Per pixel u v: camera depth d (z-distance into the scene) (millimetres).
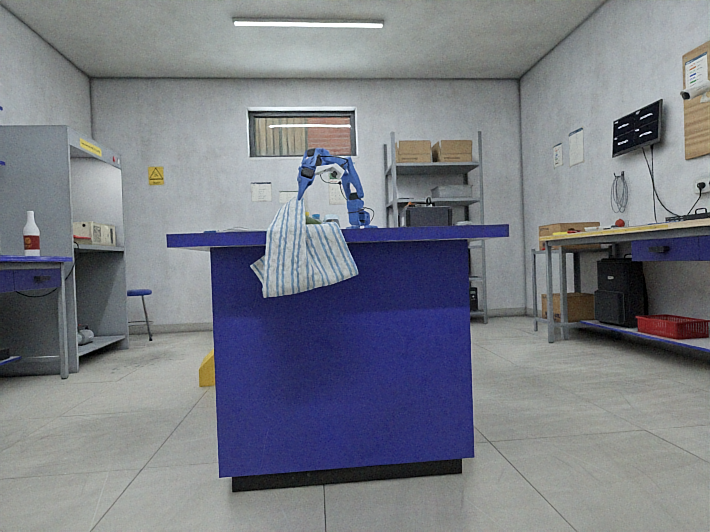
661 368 2455
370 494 1243
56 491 1324
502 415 1820
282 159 4526
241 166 4487
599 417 1760
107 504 1241
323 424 1275
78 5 3155
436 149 4408
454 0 3259
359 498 1224
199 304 4459
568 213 3931
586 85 3611
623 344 3119
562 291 3329
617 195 3262
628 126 3046
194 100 4438
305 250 1136
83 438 1733
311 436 1272
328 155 1312
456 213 4703
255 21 3396
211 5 3213
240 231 1181
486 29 3692
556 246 3455
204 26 3491
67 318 2825
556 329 3837
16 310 2796
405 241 1293
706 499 1159
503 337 3550
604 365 2565
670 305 2839
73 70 4042
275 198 4522
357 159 4598
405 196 4649
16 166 2789
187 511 1190
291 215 1194
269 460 1261
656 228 2146
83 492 1312
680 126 2713
